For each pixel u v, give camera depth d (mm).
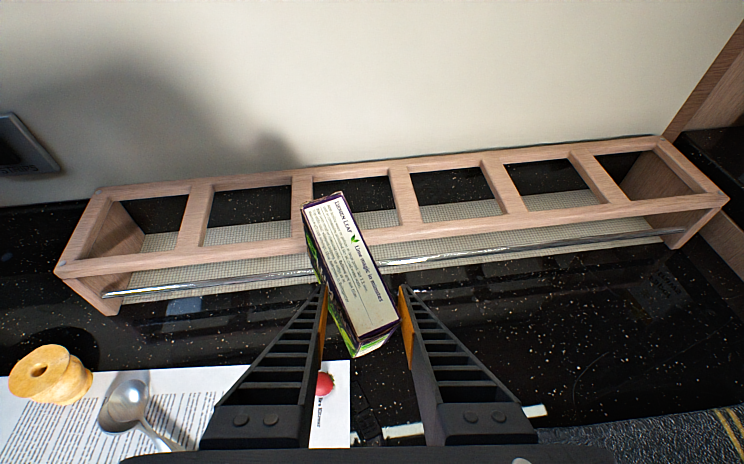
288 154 446
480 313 421
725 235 462
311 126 420
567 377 373
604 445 317
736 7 378
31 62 332
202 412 355
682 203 403
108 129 391
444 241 487
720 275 450
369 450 96
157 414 354
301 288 445
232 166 448
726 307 422
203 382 373
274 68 365
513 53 385
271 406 114
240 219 504
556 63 400
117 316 423
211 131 409
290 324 162
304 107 401
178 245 372
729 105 491
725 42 407
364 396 364
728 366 379
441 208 526
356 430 344
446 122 440
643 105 459
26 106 361
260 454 94
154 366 385
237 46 344
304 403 116
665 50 405
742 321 411
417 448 97
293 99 392
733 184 446
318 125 420
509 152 463
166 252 366
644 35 389
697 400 358
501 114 442
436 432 118
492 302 430
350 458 94
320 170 444
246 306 430
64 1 301
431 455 95
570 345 395
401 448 97
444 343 152
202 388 370
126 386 358
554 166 505
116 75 350
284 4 323
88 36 322
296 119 411
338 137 436
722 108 493
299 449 96
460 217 515
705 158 477
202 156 432
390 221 511
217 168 448
